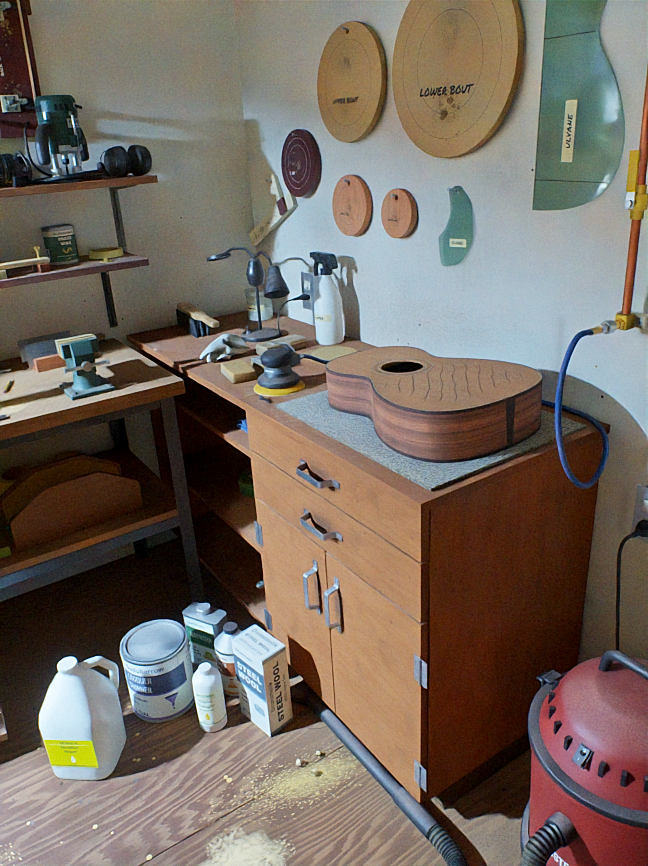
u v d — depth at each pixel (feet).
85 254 6.919
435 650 4.241
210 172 7.385
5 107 6.019
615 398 4.472
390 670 4.545
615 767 3.543
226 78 7.177
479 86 4.594
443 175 5.215
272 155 7.135
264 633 5.594
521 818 4.810
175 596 7.421
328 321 6.455
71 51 6.304
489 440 4.114
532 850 3.651
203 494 7.154
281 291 6.352
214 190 7.470
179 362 6.321
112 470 6.527
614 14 3.805
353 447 4.373
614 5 3.791
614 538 4.774
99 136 6.660
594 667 4.018
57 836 4.871
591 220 4.275
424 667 4.167
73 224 6.770
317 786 5.149
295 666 5.921
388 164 5.695
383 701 4.743
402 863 4.560
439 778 4.717
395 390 4.380
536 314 4.830
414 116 5.158
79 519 5.977
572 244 4.436
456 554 4.071
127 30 6.513
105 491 6.046
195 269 7.619
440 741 4.583
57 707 5.080
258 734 5.635
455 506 3.934
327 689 5.484
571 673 4.066
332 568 4.854
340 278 6.702
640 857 3.580
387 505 4.052
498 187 4.811
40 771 5.399
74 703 5.074
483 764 5.023
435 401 4.135
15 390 5.847
